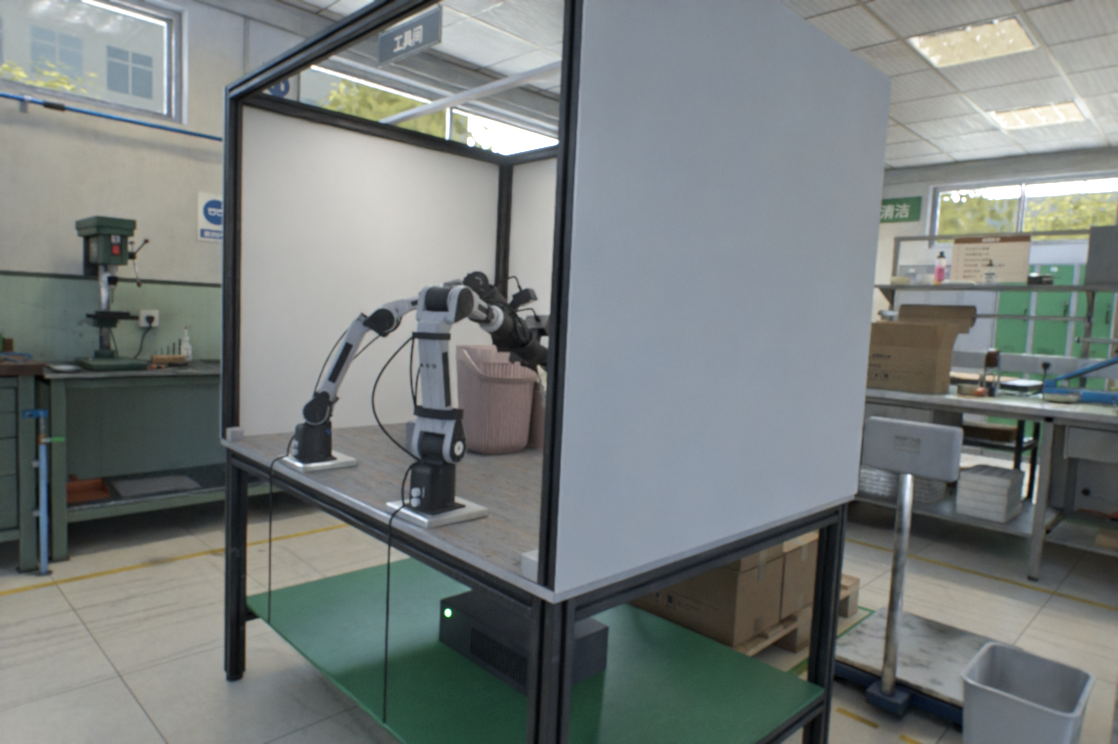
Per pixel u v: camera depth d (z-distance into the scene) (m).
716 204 1.218
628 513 1.128
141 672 2.122
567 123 0.999
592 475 1.059
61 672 2.100
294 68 1.697
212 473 3.711
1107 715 2.139
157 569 2.925
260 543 3.294
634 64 1.040
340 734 1.863
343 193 2.252
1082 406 3.374
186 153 3.731
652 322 1.125
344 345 1.746
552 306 1.023
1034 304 6.238
